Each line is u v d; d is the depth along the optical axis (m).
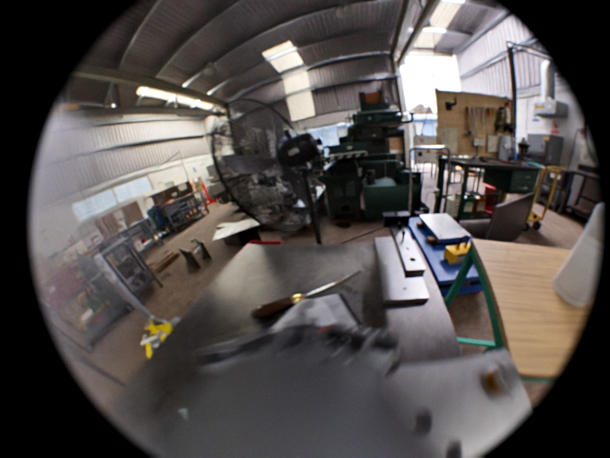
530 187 0.768
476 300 0.710
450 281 0.677
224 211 4.274
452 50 2.454
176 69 2.434
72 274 0.488
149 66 1.772
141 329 0.837
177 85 2.950
